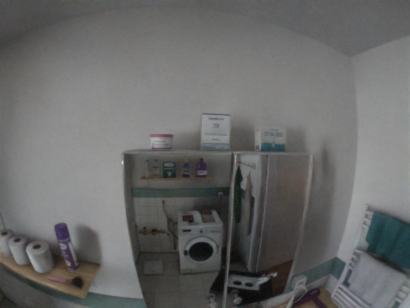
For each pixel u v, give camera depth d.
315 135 0.685
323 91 0.685
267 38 0.613
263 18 0.589
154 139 0.469
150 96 0.544
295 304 0.673
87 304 0.513
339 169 0.735
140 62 0.527
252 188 0.472
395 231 0.398
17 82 0.403
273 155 0.479
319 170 0.703
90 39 0.476
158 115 0.554
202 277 0.463
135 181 0.409
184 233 0.442
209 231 0.456
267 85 0.624
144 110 0.543
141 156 0.409
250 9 0.540
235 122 0.607
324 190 0.720
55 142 0.479
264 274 0.510
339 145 0.725
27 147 0.446
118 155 0.535
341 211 0.767
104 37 0.488
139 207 0.414
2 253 0.283
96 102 0.506
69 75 0.472
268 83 0.624
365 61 0.623
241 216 0.472
